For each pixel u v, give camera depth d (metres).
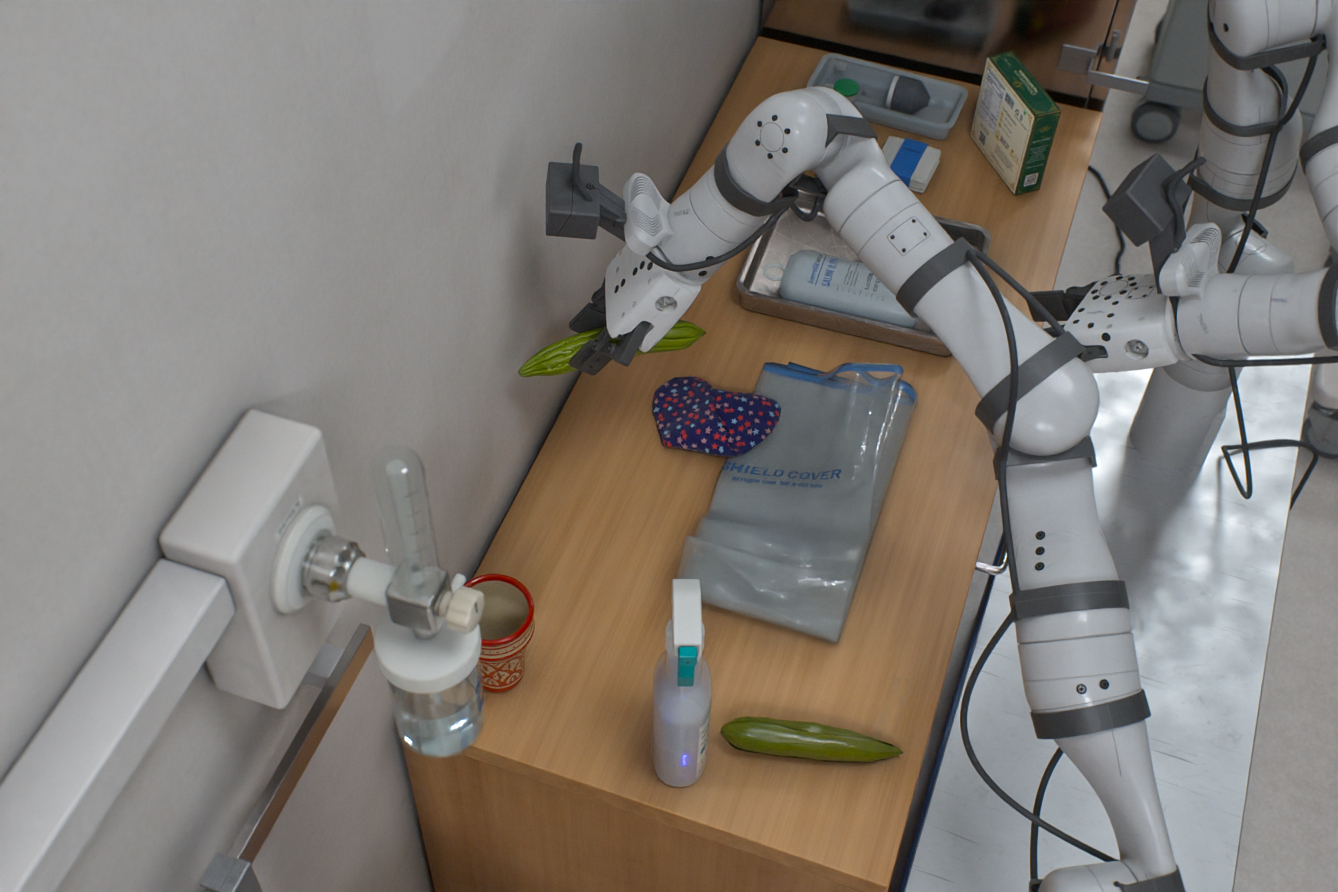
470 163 1.342
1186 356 1.389
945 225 1.972
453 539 1.577
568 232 1.406
